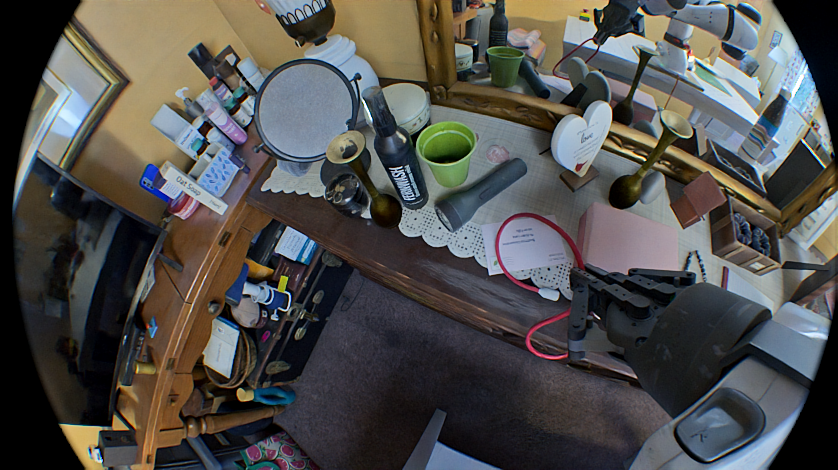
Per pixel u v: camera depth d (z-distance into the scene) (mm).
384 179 472
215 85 577
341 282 1195
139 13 298
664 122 208
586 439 762
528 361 957
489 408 908
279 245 809
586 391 850
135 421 344
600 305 178
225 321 738
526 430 839
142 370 362
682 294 92
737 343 52
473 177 440
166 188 497
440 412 893
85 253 278
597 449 729
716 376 54
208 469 609
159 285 507
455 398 950
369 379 1039
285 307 909
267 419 950
